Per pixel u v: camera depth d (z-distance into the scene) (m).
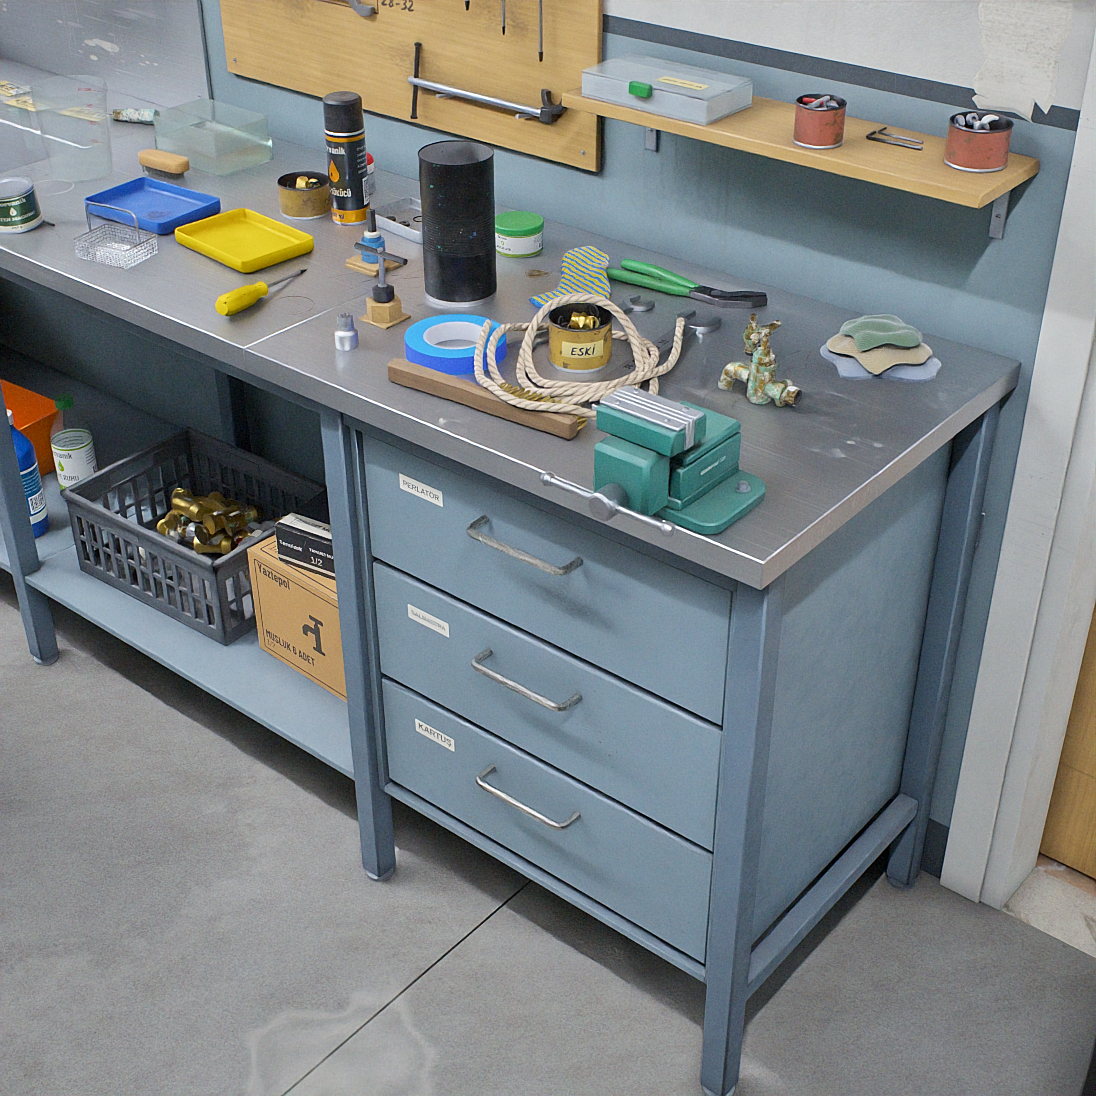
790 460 1.770
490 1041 2.198
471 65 2.350
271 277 2.215
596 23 2.168
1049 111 1.819
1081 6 1.745
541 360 1.987
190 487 2.987
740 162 2.127
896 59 1.915
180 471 3.139
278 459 3.153
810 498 1.699
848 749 2.124
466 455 1.824
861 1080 2.140
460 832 2.266
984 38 1.831
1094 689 2.292
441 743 2.209
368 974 2.301
